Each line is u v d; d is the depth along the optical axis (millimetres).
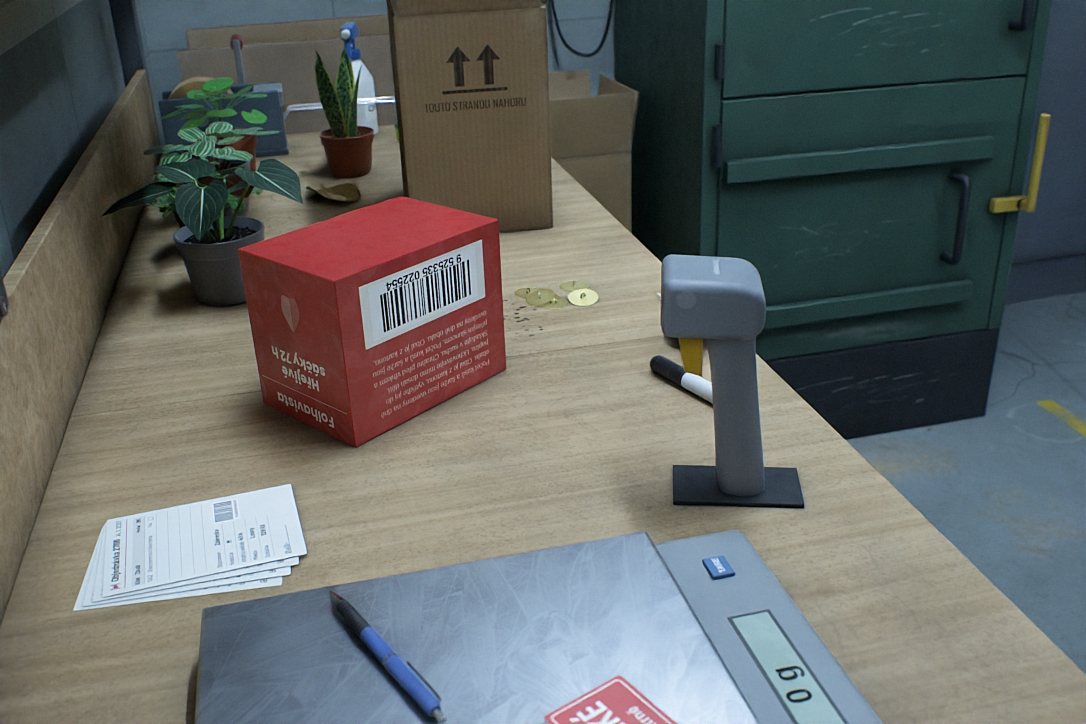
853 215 2390
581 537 791
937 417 2704
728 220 2317
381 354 919
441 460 902
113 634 706
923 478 2486
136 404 1017
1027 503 2373
